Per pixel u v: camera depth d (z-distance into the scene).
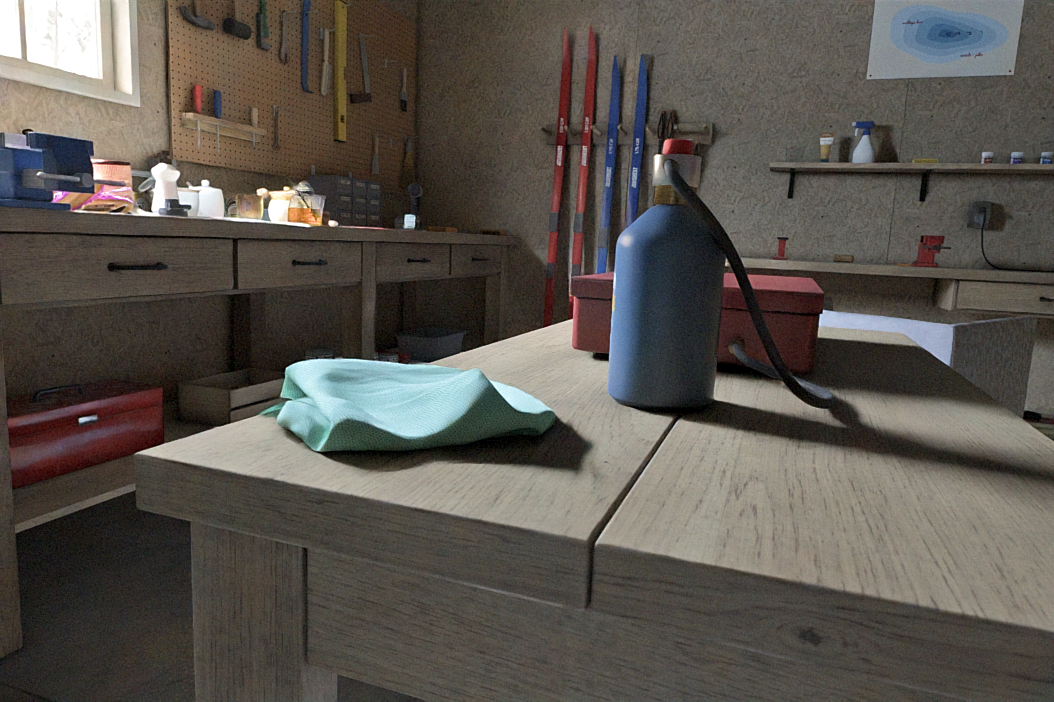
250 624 0.450
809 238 3.277
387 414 0.515
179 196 2.128
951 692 0.291
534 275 3.773
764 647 0.316
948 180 3.055
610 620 0.367
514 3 3.624
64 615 1.576
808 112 3.212
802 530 0.366
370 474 0.420
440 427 0.472
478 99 3.758
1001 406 0.703
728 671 0.348
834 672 0.330
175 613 1.605
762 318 0.605
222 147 2.582
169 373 2.483
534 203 3.722
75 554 1.865
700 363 0.607
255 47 2.688
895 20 3.045
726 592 0.319
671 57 3.389
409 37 3.709
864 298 3.228
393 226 3.738
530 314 3.809
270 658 0.448
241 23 2.553
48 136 1.274
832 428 0.583
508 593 0.359
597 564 0.340
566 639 0.377
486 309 3.732
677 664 0.357
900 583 0.311
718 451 0.501
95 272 1.527
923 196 3.090
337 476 0.414
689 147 0.610
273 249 2.046
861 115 3.139
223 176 2.631
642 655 0.363
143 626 1.548
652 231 0.595
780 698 0.341
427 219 3.953
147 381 2.400
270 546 0.436
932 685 0.294
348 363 0.593
